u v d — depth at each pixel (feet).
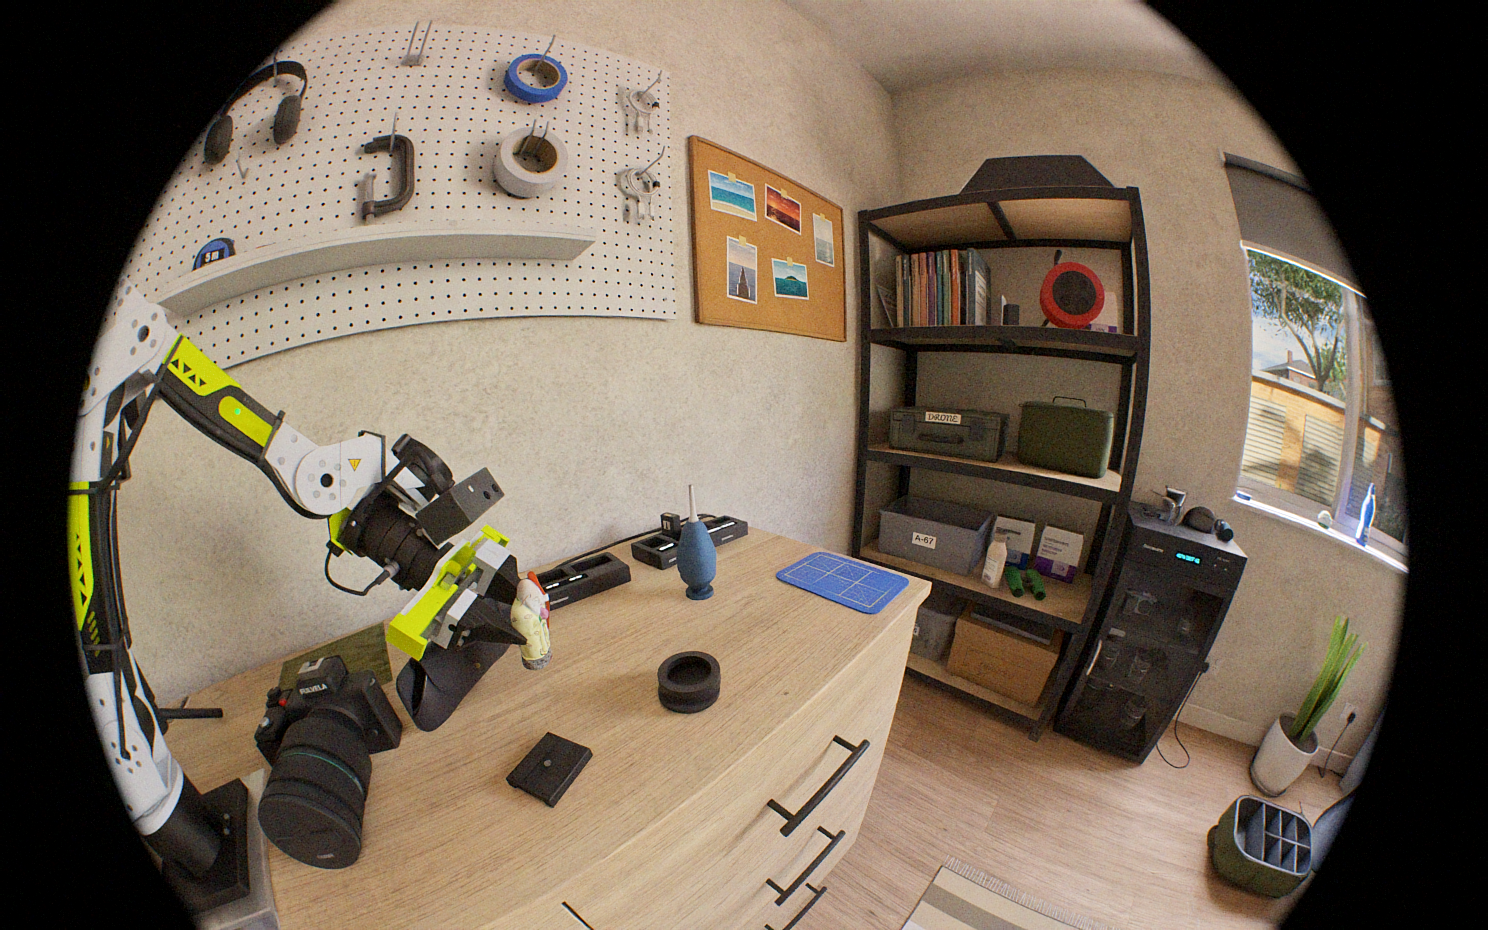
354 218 0.996
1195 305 2.212
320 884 0.417
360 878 0.492
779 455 3.653
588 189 1.757
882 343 4.416
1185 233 1.926
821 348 3.724
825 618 1.629
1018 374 4.128
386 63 0.609
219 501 0.906
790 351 3.416
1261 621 2.242
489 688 1.232
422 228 1.084
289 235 0.784
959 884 2.404
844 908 2.420
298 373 1.106
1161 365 2.792
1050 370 3.821
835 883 2.649
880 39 2.406
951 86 2.951
